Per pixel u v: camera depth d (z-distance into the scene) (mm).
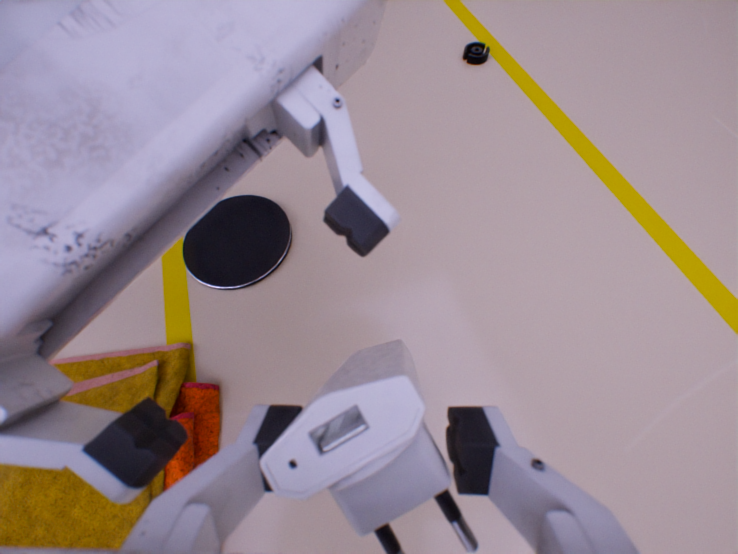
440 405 226
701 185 291
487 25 419
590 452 208
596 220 282
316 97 86
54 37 70
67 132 70
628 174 301
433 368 237
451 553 190
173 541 62
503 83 368
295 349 249
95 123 71
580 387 225
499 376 231
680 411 214
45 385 87
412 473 81
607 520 64
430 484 81
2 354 82
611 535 61
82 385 241
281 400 234
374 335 250
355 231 89
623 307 247
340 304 263
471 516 197
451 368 236
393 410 72
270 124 100
